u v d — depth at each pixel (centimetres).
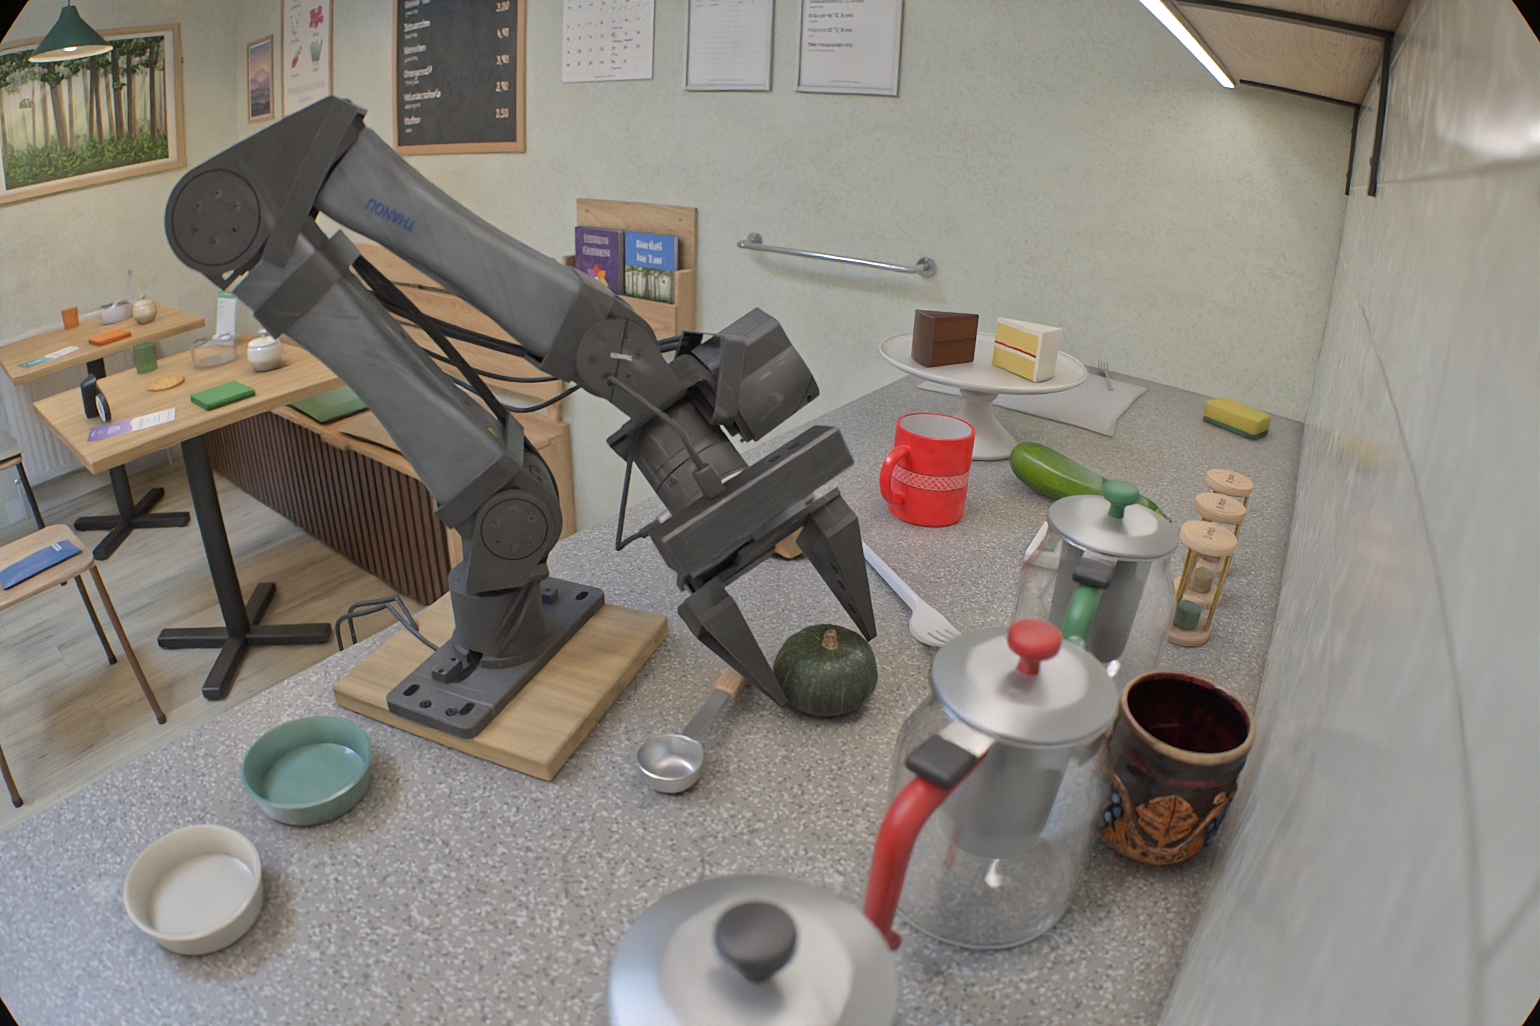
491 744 52.4
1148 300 138.5
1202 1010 26.2
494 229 48.5
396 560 233.8
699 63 170.8
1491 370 15.2
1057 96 134.0
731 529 48.9
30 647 194.0
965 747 36.4
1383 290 41.9
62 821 42.0
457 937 40.7
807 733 57.8
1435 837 11.0
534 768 51.9
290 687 58.1
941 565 79.8
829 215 168.1
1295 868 22.0
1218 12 62.5
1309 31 59.4
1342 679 26.2
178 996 33.4
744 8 159.9
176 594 228.3
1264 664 65.9
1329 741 24.6
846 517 55.8
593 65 186.5
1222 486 75.9
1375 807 15.7
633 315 51.6
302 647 211.1
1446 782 11.5
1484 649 11.7
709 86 171.0
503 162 215.1
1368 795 16.8
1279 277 123.7
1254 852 31.9
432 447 50.1
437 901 42.7
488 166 218.9
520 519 53.7
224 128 294.8
